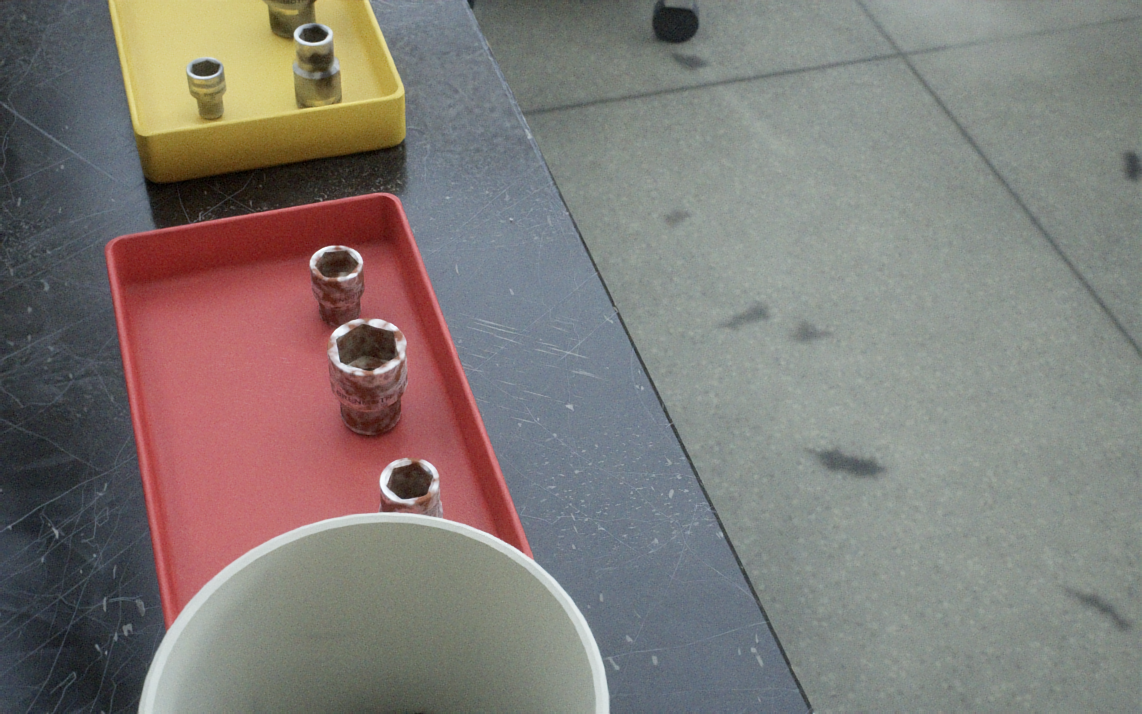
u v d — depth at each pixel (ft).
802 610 4.733
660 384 5.382
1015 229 6.121
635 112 6.513
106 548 1.636
